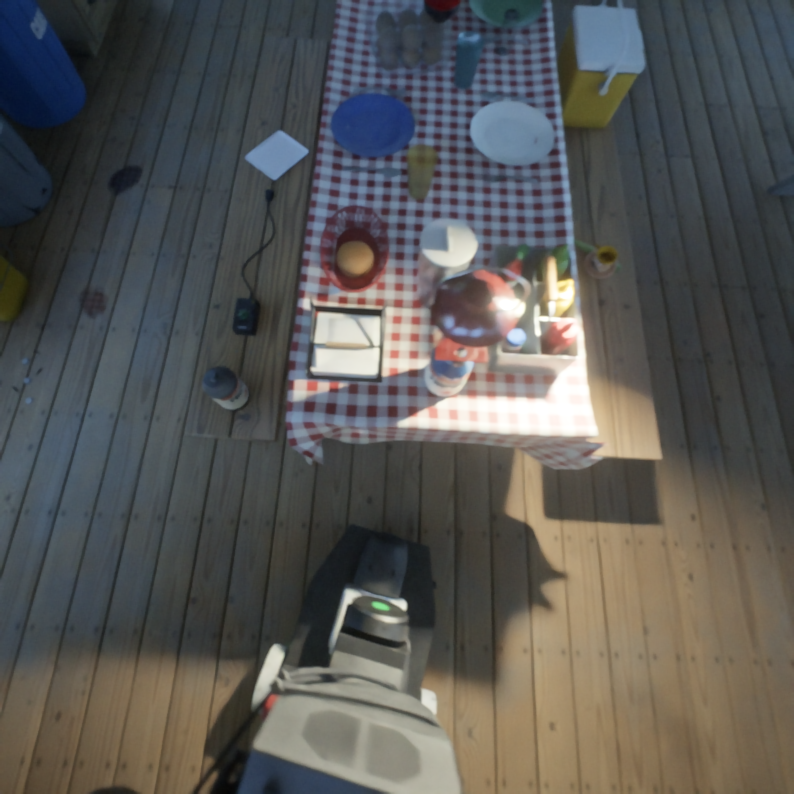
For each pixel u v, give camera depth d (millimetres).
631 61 1492
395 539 1355
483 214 1213
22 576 1584
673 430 1816
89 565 1601
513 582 1619
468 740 1464
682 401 1857
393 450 1761
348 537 1492
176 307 1938
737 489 1747
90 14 2245
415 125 1308
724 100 2412
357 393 1038
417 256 1165
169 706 1479
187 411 1796
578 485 1736
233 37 2469
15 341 1865
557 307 979
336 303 1113
